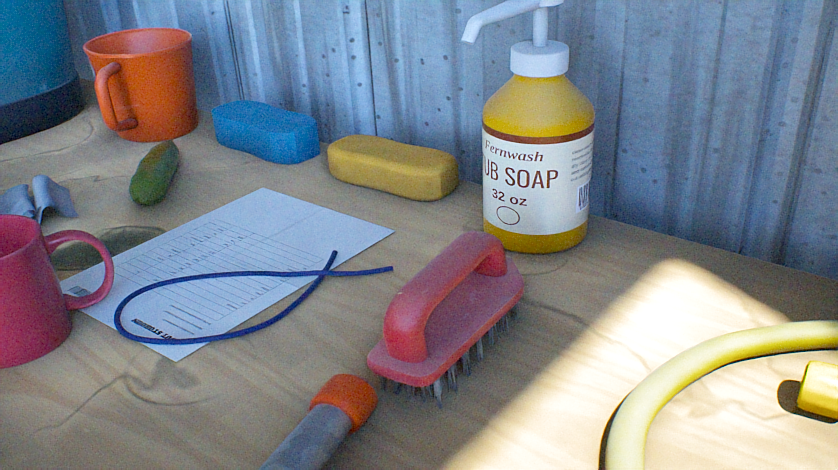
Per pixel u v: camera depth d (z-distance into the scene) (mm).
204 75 1142
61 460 509
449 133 918
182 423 535
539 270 686
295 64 1021
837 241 708
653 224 805
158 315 645
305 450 471
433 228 758
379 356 536
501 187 685
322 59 989
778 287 650
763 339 564
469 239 581
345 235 750
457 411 535
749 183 734
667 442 503
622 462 464
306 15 977
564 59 646
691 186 771
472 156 918
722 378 554
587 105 665
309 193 835
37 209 772
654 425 516
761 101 694
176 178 880
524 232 695
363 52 970
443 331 558
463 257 561
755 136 711
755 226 763
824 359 568
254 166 901
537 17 638
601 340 597
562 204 681
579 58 777
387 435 517
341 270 698
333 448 487
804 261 733
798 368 560
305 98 1037
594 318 622
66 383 576
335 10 941
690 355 547
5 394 568
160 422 536
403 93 938
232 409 545
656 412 510
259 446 513
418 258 711
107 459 508
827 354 573
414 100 934
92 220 799
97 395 563
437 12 853
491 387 555
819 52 661
